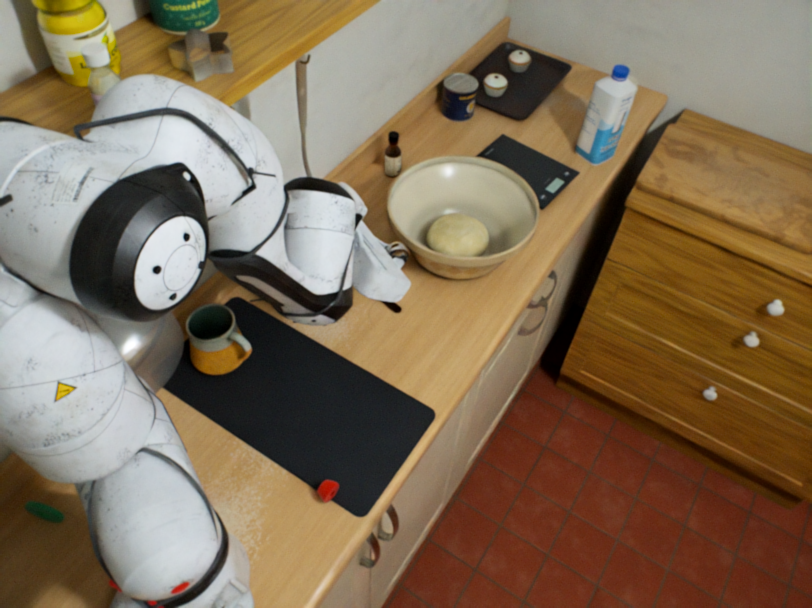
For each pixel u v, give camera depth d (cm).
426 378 118.9
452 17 160.5
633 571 189.0
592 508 200.1
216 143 53.8
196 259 47.0
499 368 157.3
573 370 207.5
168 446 68.8
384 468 107.3
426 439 111.6
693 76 170.7
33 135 46.5
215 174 54.8
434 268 127.2
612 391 203.6
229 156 55.5
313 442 109.7
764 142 168.7
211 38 79.1
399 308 128.1
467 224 133.1
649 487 205.0
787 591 187.4
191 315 112.3
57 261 43.2
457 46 170.4
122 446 56.6
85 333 49.9
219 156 54.4
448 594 183.0
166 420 71.1
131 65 78.0
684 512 200.5
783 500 200.6
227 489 104.6
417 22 147.1
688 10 161.2
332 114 134.5
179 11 80.2
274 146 122.6
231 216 60.6
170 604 83.0
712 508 201.6
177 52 76.2
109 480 64.6
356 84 137.1
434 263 124.3
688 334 172.6
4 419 47.9
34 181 43.6
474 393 140.2
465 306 129.5
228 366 114.9
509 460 208.8
